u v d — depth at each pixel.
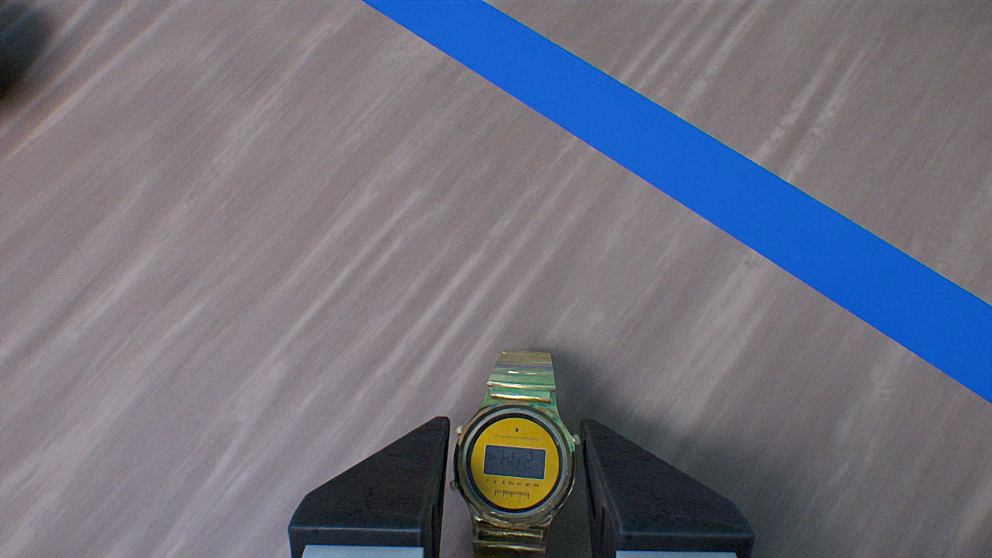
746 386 0.205
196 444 0.213
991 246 0.213
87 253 0.241
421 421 0.210
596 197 0.231
